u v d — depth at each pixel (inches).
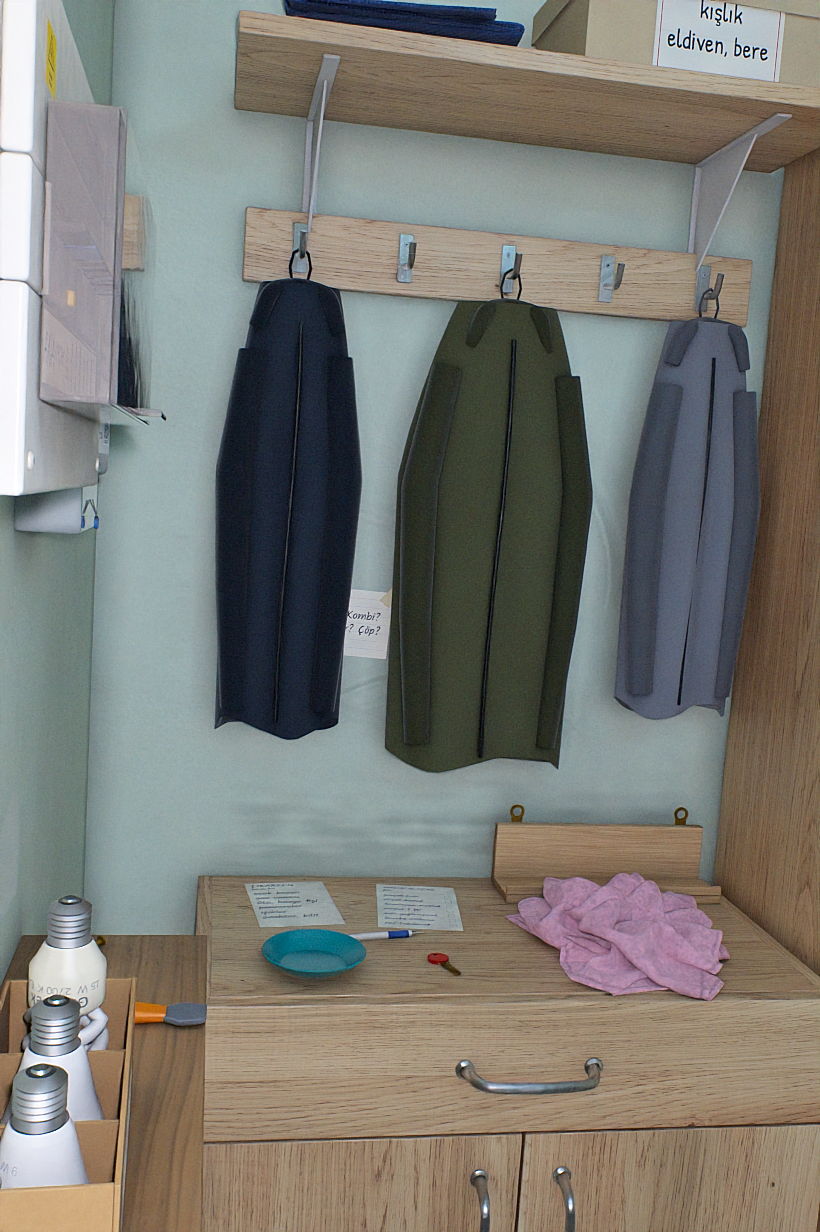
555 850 62.07
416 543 56.84
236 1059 46.07
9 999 28.84
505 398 57.02
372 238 57.18
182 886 60.43
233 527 55.28
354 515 56.40
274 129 56.44
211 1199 46.64
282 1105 46.64
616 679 61.03
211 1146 46.36
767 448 60.96
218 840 60.43
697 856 63.49
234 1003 46.06
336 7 49.26
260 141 56.40
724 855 63.75
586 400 60.72
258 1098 46.43
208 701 59.43
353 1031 46.74
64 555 45.43
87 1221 20.97
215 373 57.43
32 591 37.69
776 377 60.34
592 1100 48.90
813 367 56.62
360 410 58.84
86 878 59.54
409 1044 47.21
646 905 56.14
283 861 61.15
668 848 63.15
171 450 57.55
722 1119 50.05
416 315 58.70
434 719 58.47
